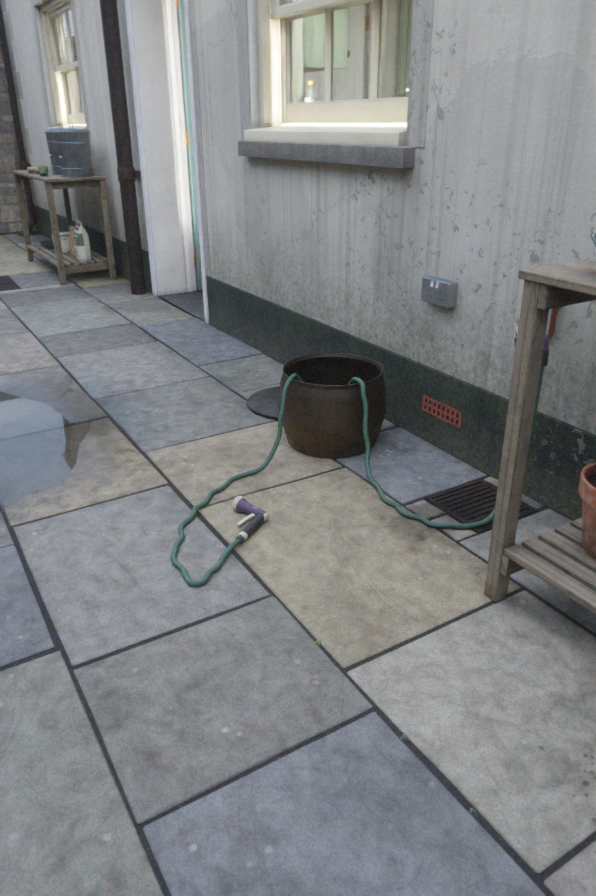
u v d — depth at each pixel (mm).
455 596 1858
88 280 5608
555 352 2119
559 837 1233
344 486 2420
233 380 3418
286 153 3075
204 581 1906
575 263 1563
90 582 1927
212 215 3984
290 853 1211
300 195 3144
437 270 2485
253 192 3511
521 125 2039
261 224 3514
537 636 1712
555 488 2235
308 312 3314
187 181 4891
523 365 1564
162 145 4716
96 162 5633
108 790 1328
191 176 4855
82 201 6246
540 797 1306
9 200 7892
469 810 1289
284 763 1379
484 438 2466
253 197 3523
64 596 1873
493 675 1594
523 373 1569
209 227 4056
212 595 1872
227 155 3662
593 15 1776
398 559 2014
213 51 3538
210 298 4265
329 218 2989
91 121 5505
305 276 3264
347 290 2994
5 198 7864
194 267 5149
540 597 1860
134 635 1729
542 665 1621
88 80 5342
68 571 1976
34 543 2109
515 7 1967
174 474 2514
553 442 2200
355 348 3034
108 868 1189
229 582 1925
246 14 3188
